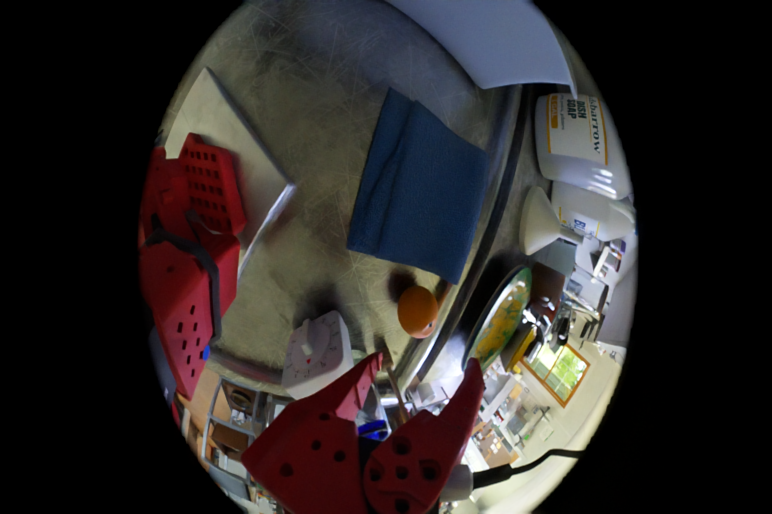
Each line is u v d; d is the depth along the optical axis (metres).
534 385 1.850
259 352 0.146
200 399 0.796
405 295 0.168
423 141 0.134
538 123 0.160
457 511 1.319
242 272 0.117
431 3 0.064
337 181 0.130
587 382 0.881
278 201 0.103
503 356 0.338
